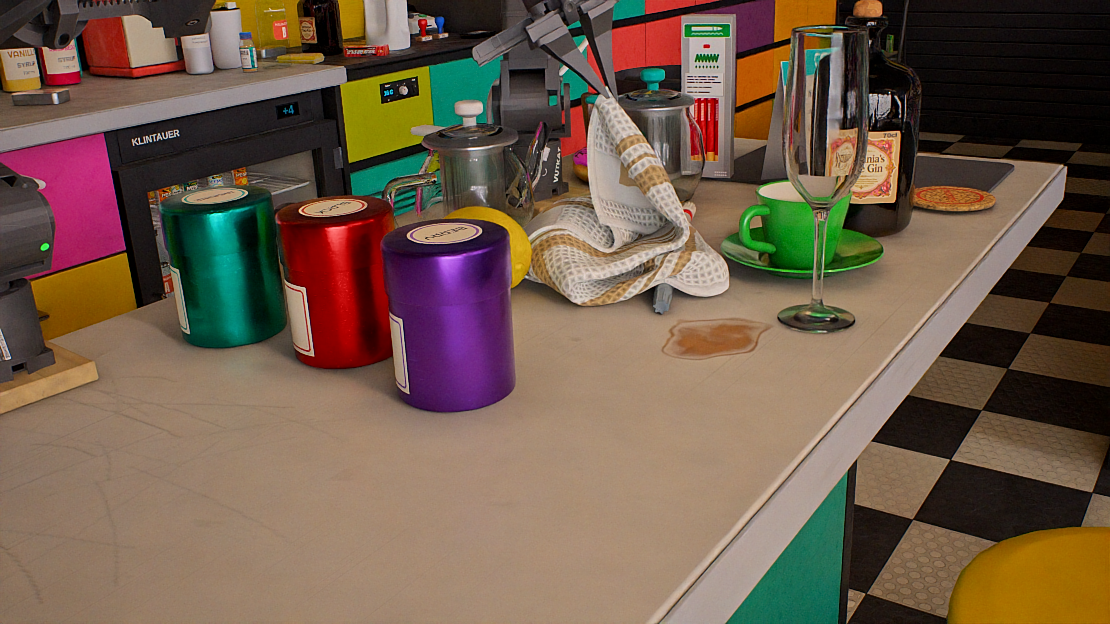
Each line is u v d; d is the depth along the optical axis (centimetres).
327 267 71.2
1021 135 568.7
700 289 84.7
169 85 221.4
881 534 215.2
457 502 56.4
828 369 70.9
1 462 62.9
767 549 56.2
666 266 83.8
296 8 305.3
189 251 76.0
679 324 79.8
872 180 95.7
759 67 467.2
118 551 53.2
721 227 104.1
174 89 215.2
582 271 83.5
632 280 84.2
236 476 60.1
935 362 295.3
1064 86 549.8
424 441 63.3
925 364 79.8
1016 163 124.7
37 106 200.4
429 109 287.6
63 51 224.9
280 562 51.7
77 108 195.9
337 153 246.8
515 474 59.1
